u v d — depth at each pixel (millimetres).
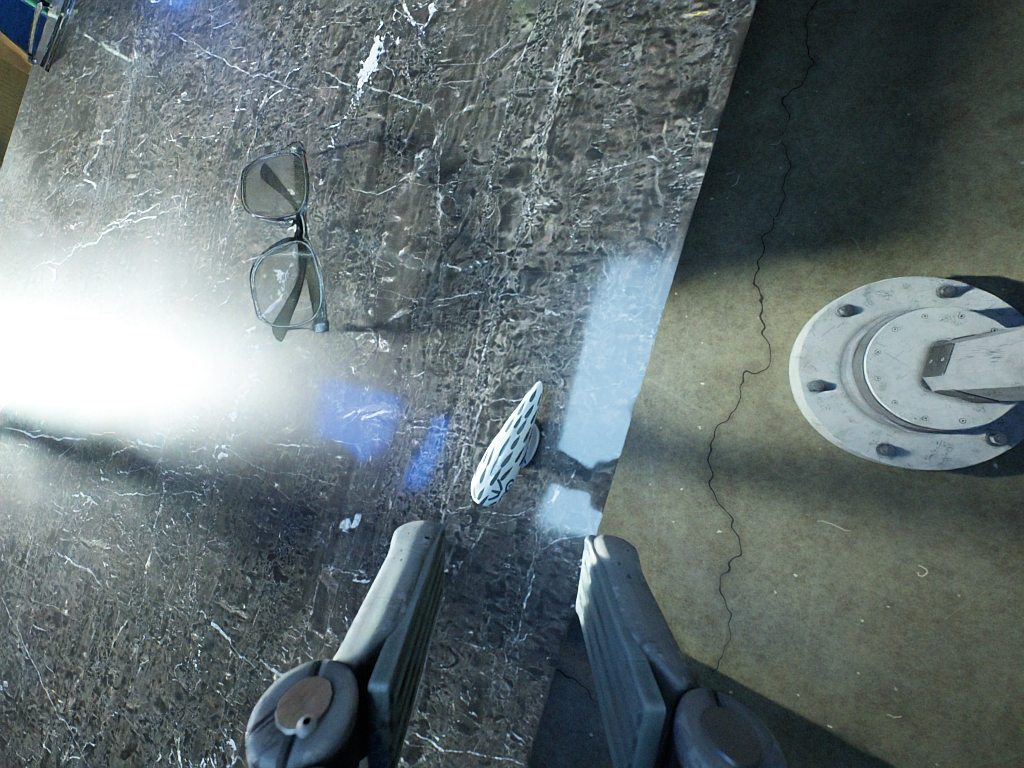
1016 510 652
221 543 258
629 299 188
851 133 782
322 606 228
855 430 695
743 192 836
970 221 709
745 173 838
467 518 204
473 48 232
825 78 807
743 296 816
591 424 188
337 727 53
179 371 289
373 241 242
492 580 197
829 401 712
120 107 350
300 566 236
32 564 324
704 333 833
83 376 327
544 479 193
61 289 351
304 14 283
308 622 230
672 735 59
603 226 196
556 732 850
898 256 738
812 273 780
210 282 287
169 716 258
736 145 850
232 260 282
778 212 810
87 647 291
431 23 244
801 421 762
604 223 196
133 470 295
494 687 191
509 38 225
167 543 275
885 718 679
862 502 719
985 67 724
